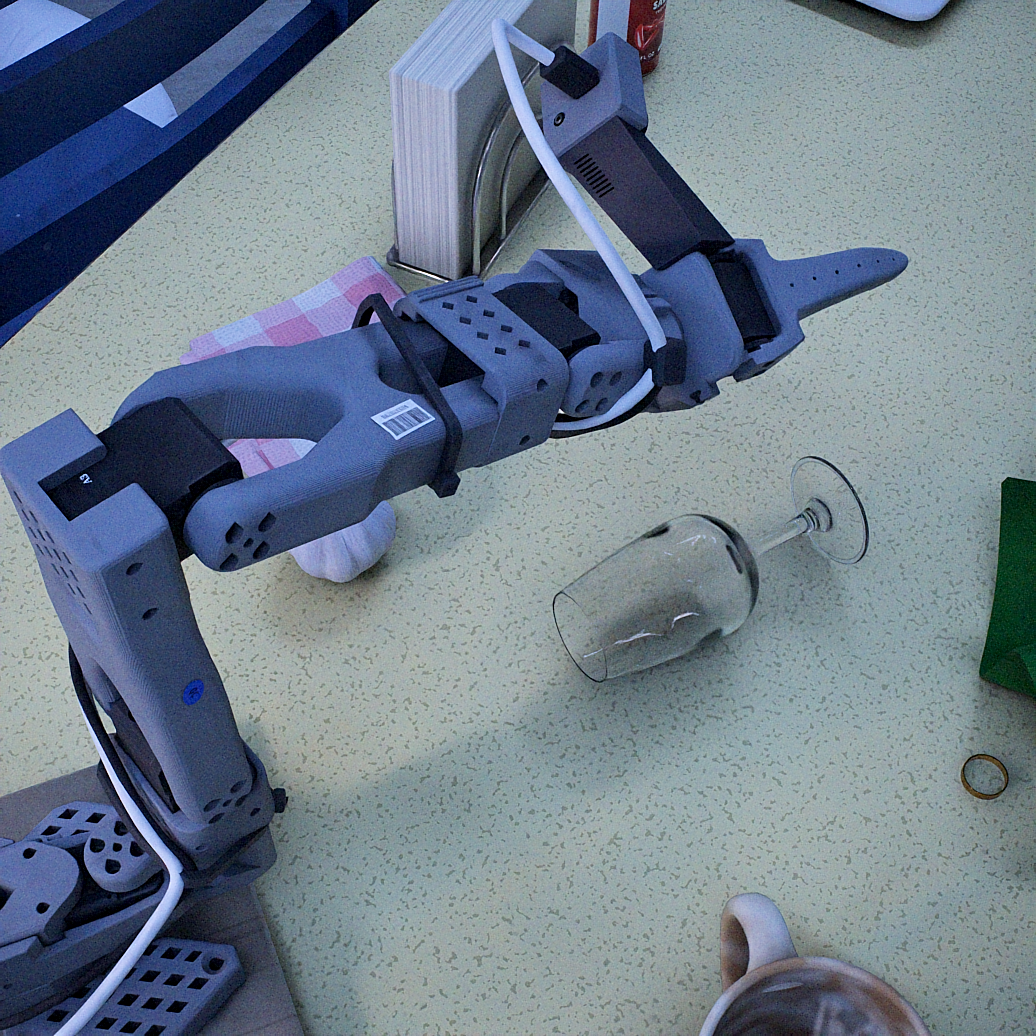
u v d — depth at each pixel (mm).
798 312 515
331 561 633
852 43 922
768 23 933
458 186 722
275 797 498
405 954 555
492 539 676
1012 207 829
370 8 933
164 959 518
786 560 673
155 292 770
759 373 523
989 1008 546
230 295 770
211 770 427
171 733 399
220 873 475
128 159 908
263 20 2187
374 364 423
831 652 643
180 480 365
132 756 468
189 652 391
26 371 734
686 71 899
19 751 604
